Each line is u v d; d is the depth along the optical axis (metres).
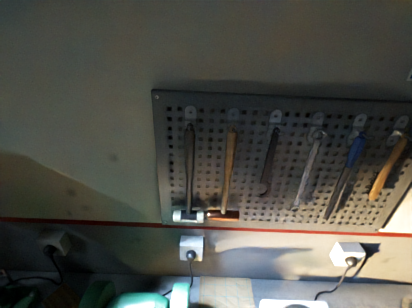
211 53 0.514
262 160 0.640
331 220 0.762
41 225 0.820
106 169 0.686
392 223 0.795
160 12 0.474
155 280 0.949
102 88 0.558
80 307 0.650
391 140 0.603
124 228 0.823
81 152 0.656
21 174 0.700
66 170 0.690
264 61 0.521
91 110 0.588
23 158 0.669
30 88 0.560
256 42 0.501
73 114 0.595
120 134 0.624
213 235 0.838
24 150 0.654
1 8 0.473
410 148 0.614
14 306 0.813
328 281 0.987
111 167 0.682
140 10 0.472
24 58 0.524
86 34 0.497
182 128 0.591
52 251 0.801
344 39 0.496
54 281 0.919
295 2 0.462
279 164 0.646
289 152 0.625
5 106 0.585
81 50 0.514
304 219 0.761
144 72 0.537
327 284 0.967
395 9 0.466
